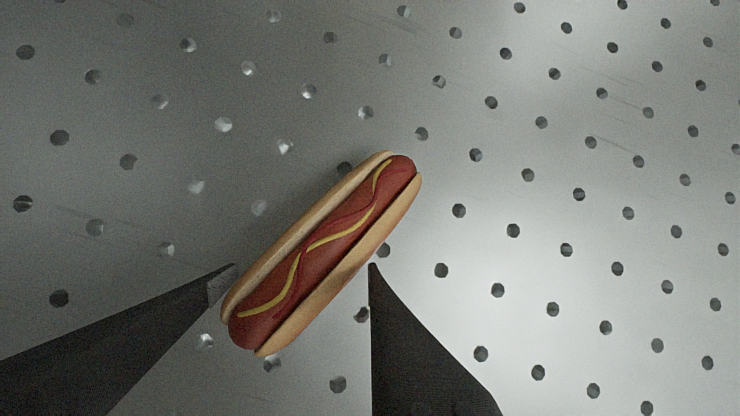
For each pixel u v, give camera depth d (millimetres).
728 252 232
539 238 213
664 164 235
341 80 210
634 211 226
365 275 195
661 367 212
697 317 221
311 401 181
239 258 186
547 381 201
